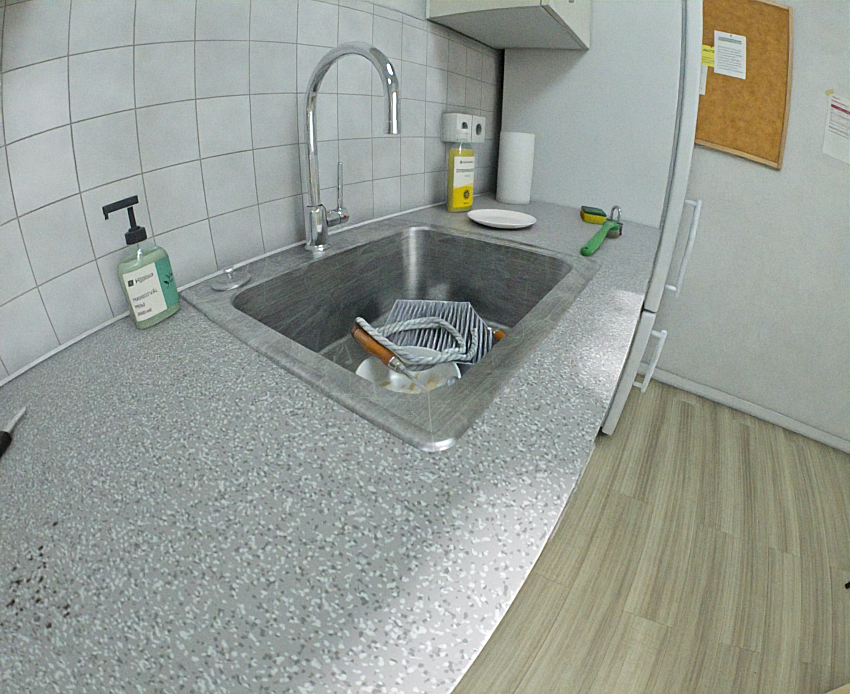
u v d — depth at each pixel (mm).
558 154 1077
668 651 679
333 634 141
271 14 417
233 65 417
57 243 299
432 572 177
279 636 135
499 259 712
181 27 314
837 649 435
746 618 690
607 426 1417
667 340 1715
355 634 143
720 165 1207
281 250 648
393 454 252
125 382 296
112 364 320
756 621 668
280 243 644
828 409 1227
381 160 785
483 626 150
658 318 1701
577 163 1056
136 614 121
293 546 183
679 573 898
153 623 120
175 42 321
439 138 927
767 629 628
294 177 615
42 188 253
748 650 594
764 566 830
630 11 707
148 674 94
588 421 283
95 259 358
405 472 239
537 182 1164
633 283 556
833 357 1147
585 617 825
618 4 713
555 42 821
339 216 649
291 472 231
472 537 197
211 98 416
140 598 130
